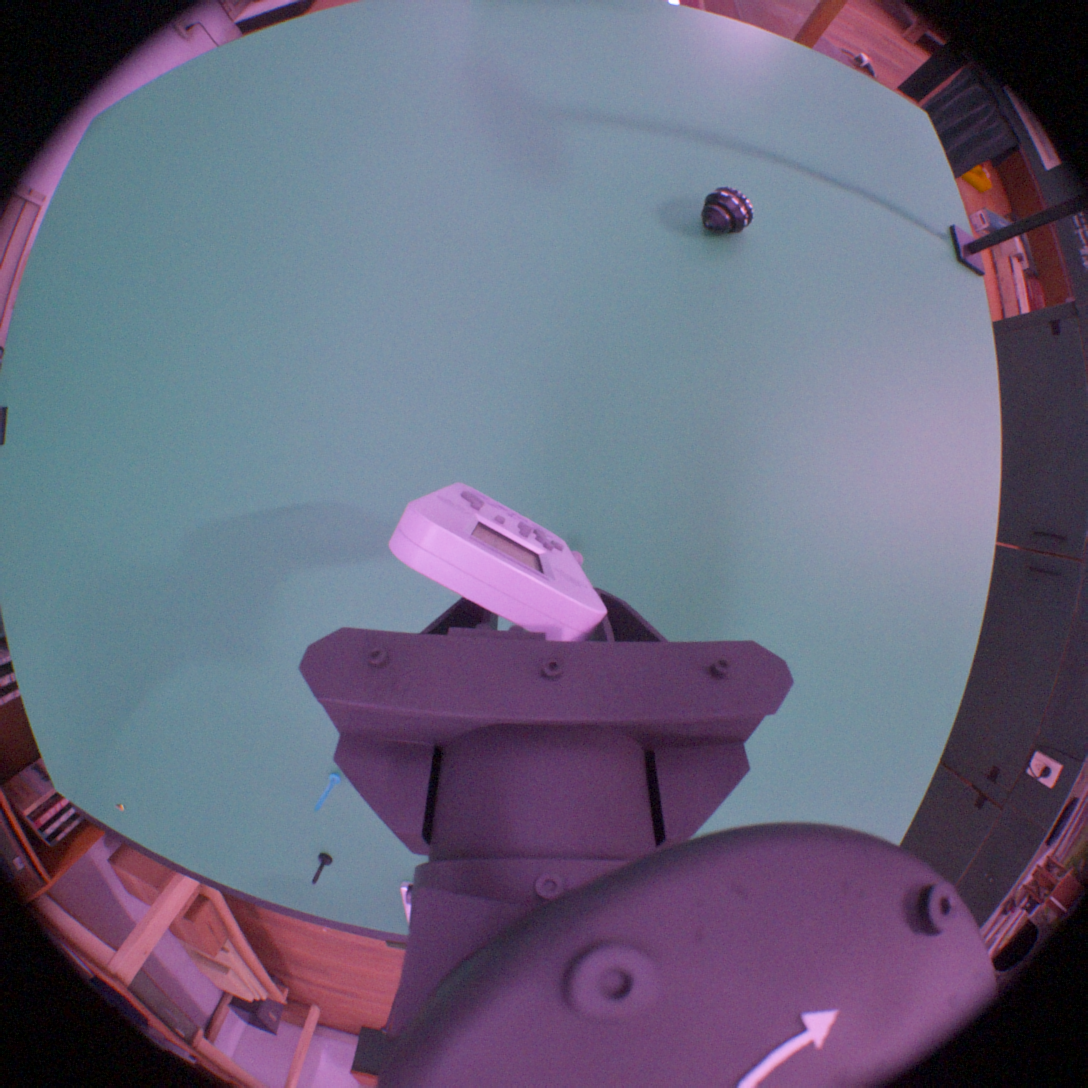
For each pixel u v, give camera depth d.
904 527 0.382
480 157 0.319
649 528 0.368
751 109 0.317
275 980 1.319
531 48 0.297
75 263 0.286
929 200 0.335
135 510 0.340
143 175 0.279
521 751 0.094
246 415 0.338
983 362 0.365
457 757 0.100
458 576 0.128
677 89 0.312
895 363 0.361
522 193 0.327
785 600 0.383
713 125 0.320
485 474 0.357
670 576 0.374
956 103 0.626
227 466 0.343
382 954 1.321
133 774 0.377
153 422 0.331
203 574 0.353
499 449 0.355
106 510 0.337
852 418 0.366
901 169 0.328
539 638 0.105
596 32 0.294
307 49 0.272
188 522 0.346
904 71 0.911
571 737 0.097
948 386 0.367
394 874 0.404
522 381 0.349
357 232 0.323
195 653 0.362
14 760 0.559
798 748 0.406
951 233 0.340
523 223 0.331
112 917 0.730
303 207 0.314
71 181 0.252
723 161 0.327
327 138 0.303
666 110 0.317
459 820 0.085
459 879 0.070
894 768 0.425
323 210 0.317
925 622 0.399
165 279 0.310
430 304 0.337
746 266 0.344
